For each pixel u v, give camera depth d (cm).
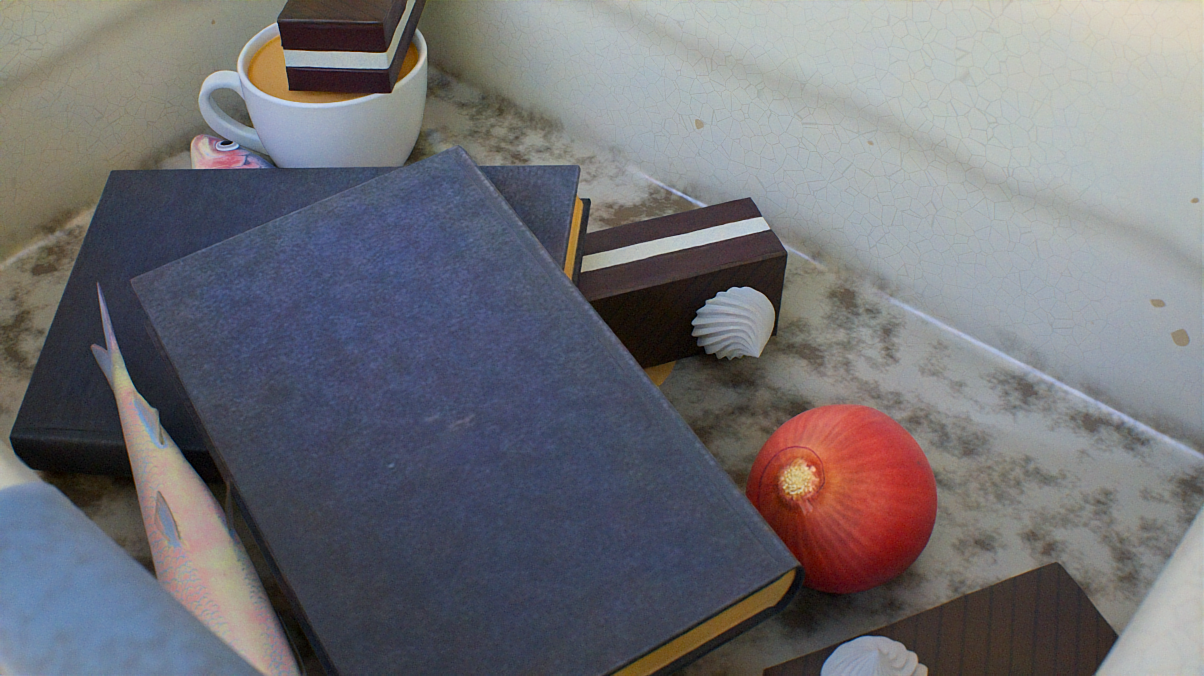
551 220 55.9
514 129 76.3
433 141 75.6
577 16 69.9
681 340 61.1
